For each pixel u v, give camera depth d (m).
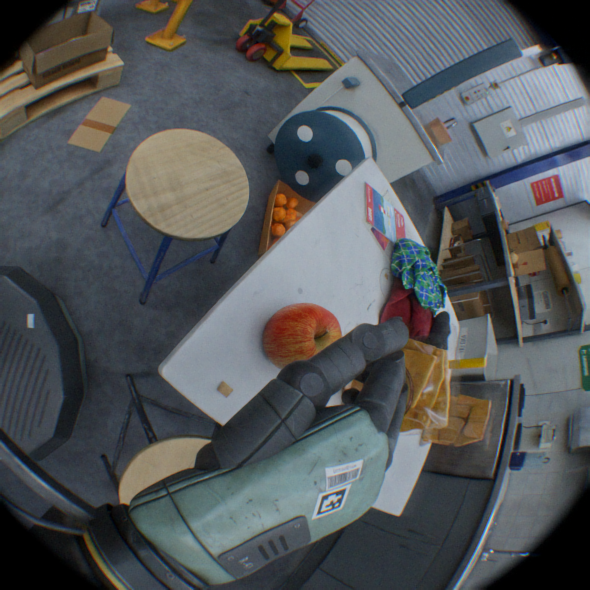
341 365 0.119
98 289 0.736
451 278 1.946
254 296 0.278
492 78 1.617
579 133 1.189
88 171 0.746
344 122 0.788
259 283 0.285
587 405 0.707
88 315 0.697
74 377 0.485
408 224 0.573
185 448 0.415
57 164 0.654
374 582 0.569
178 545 0.051
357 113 0.926
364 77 0.789
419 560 0.570
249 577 0.704
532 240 1.461
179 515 0.059
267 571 0.770
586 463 0.444
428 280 0.427
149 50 0.949
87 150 0.743
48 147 0.620
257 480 0.074
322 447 0.086
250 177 1.245
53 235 0.643
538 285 1.753
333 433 0.091
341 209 0.409
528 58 1.083
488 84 1.708
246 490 0.071
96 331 0.706
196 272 0.986
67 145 0.680
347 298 0.372
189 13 1.179
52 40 0.380
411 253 0.426
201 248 1.018
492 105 1.865
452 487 0.820
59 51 0.379
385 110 0.852
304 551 0.935
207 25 1.273
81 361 0.558
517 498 0.705
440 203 3.014
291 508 0.071
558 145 1.540
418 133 0.847
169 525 0.055
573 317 1.216
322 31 2.225
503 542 0.516
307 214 0.360
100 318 0.724
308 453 0.084
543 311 1.540
